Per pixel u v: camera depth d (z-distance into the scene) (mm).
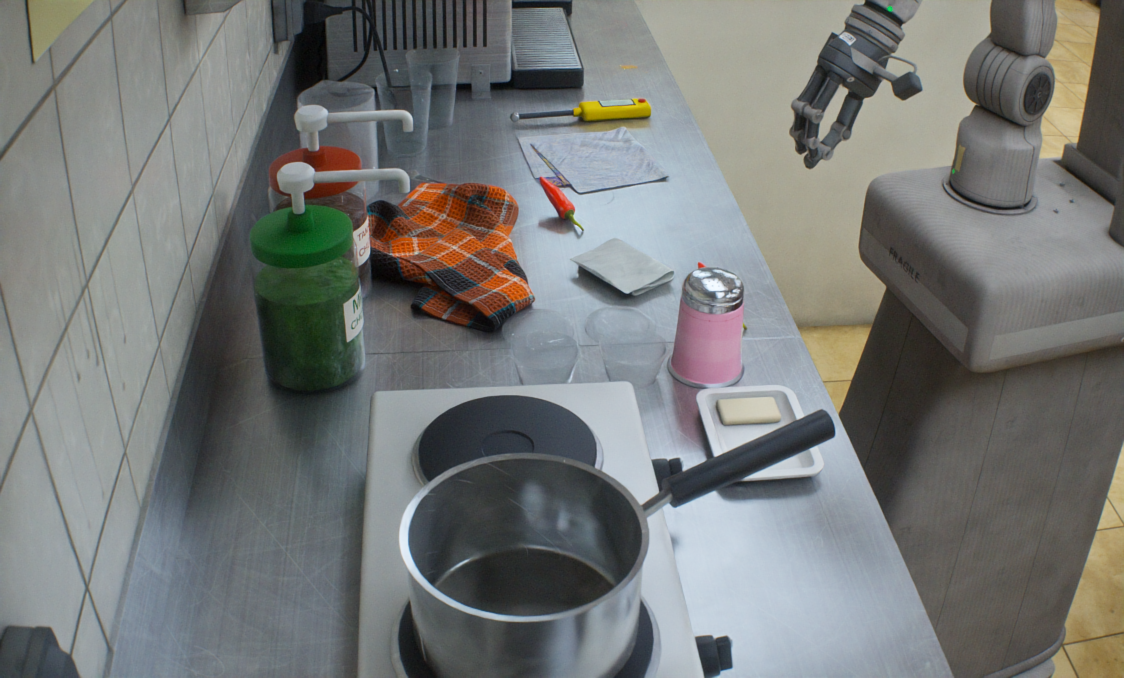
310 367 1156
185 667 858
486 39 1836
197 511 1016
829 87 1111
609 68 1998
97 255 795
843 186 2795
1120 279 1265
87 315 768
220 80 1260
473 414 1016
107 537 783
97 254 795
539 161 1656
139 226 916
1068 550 1623
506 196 1527
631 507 780
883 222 1395
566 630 701
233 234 1311
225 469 1069
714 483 799
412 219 1483
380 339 1265
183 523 1001
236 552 975
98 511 767
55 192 698
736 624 927
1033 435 1449
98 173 797
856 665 888
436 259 1381
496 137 1731
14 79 612
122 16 846
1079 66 5005
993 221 1304
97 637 732
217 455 1086
